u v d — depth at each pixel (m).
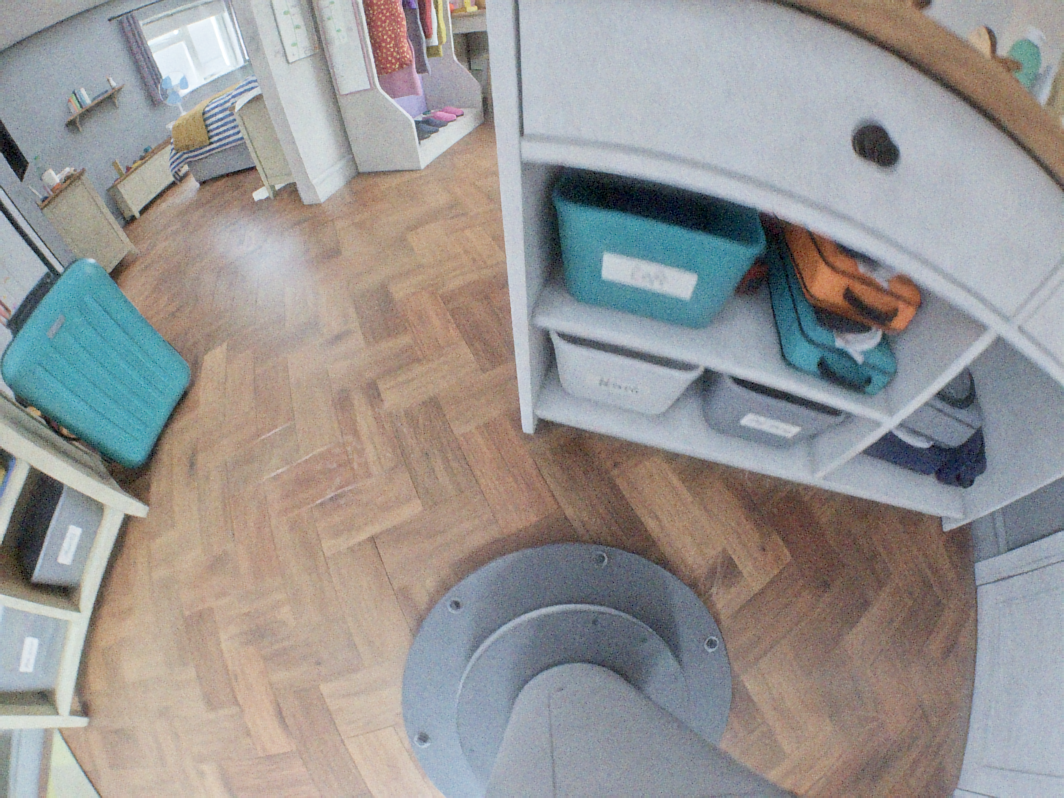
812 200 0.221
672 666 0.405
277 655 0.509
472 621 0.527
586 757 0.125
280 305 0.988
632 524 0.649
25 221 0.557
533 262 0.422
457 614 0.533
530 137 0.269
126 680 0.394
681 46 0.163
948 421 0.423
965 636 0.403
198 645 0.489
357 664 0.518
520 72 0.219
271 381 0.835
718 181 0.246
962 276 0.184
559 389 0.697
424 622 0.525
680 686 0.389
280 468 0.711
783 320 0.430
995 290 0.167
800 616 0.530
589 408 0.675
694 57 0.167
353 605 0.574
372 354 0.863
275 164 1.279
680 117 0.212
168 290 1.147
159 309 1.079
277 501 0.672
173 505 0.652
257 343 0.910
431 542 0.639
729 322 0.475
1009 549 0.389
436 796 0.394
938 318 0.298
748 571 0.588
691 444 0.633
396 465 0.716
